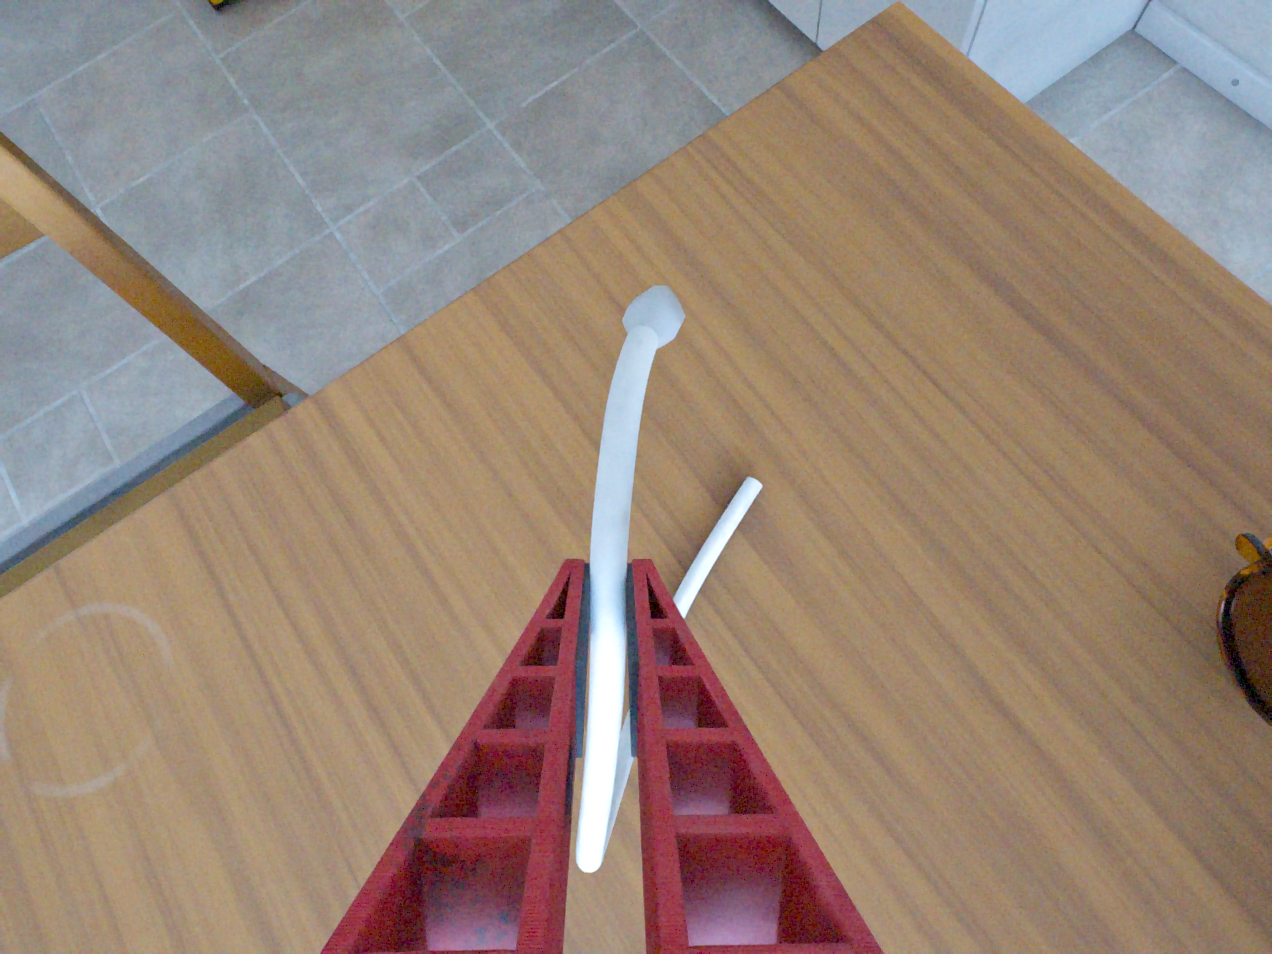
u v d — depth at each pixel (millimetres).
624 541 143
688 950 63
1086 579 277
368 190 1339
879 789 264
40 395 1290
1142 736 260
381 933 68
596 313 335
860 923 66
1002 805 258
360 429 332
